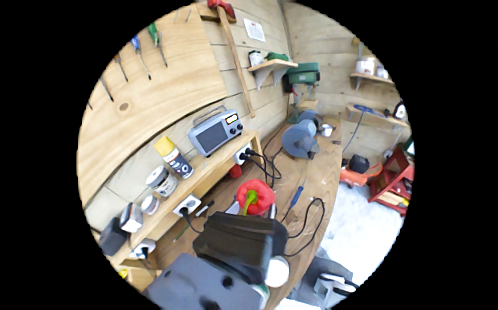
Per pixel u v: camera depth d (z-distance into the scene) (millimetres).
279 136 799
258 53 386
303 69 521
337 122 745
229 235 90
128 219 168
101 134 121
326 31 306
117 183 202
